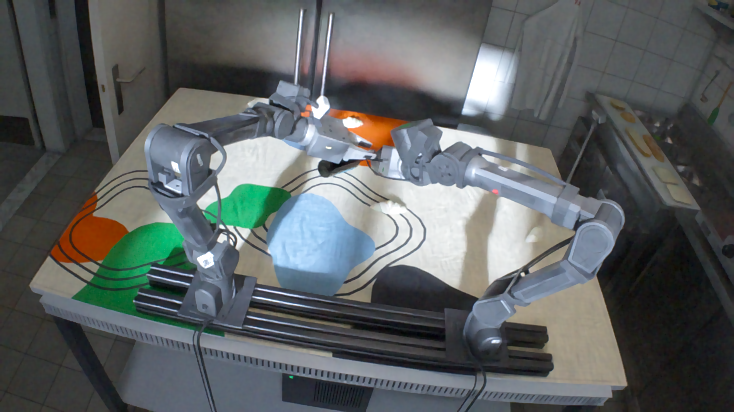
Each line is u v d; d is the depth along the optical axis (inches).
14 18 89.91
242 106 64.83
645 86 92.52
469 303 43.47
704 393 51.89
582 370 38.77
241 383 61.41
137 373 59.30
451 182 31.39
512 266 47.99
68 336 42.36
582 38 85.92
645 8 81.15
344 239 47.71
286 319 37.51
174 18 64.80
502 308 32.86
